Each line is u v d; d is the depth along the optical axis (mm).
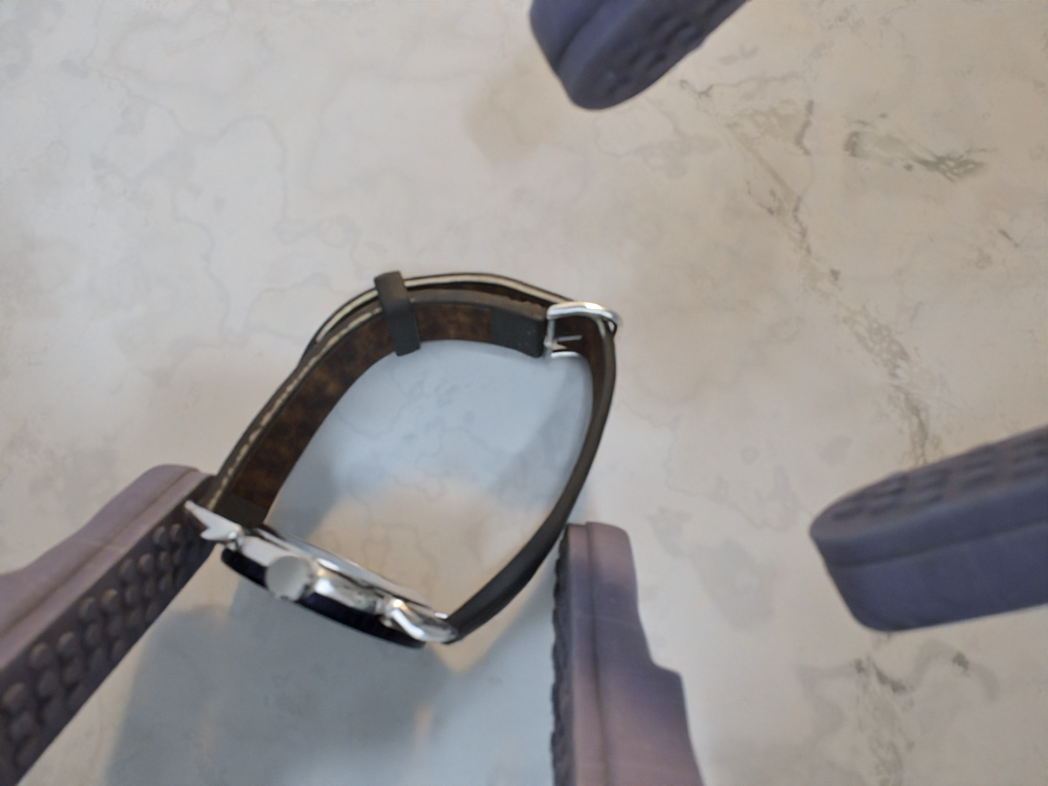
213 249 146
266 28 155
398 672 131
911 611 62
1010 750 126
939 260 142
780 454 136
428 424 139
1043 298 140
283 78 152
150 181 149
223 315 143
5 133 152
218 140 150
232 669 132
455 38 153
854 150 147
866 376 138
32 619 79
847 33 151
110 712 131
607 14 66
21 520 137
